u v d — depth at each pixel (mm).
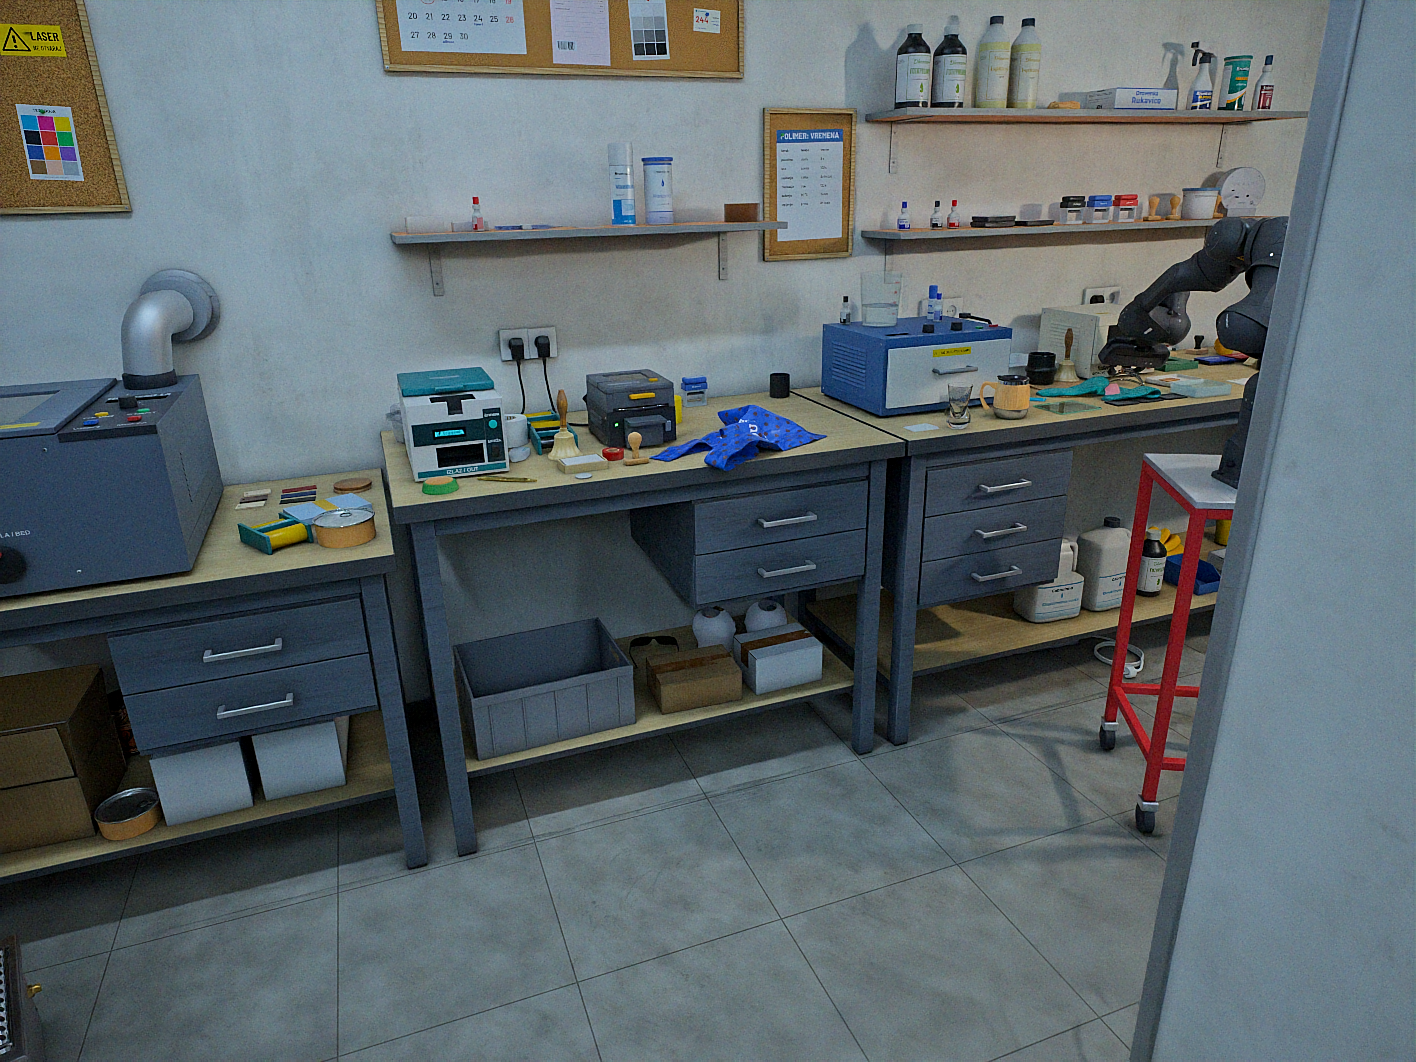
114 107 2010
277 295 2240
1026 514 2456
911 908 1984
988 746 2550
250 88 2087
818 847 2174
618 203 2329
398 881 2097
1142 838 2179
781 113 2530
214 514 2112
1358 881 467
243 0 2031
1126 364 2711
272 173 2155
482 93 2260
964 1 2626
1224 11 2948
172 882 2110
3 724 2076
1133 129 2967
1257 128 3145
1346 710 460
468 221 2261
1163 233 3144
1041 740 2572
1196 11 2911
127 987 1830
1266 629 496
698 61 2407
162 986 1830
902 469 2311
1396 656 433
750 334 2718
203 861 2176
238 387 2274
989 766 2463
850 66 2568
